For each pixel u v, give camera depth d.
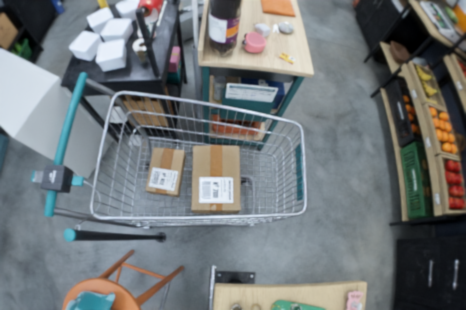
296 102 1.712
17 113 0.834
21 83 0.875
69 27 1.934
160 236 1.399
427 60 1.422
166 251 1.447
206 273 1.419
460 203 0.946
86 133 1.291
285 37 0.813
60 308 1.329
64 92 0.961
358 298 0.407
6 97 0.858
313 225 1.495
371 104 1.739
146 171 1.566
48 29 1.947
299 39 0.813
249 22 0.829
